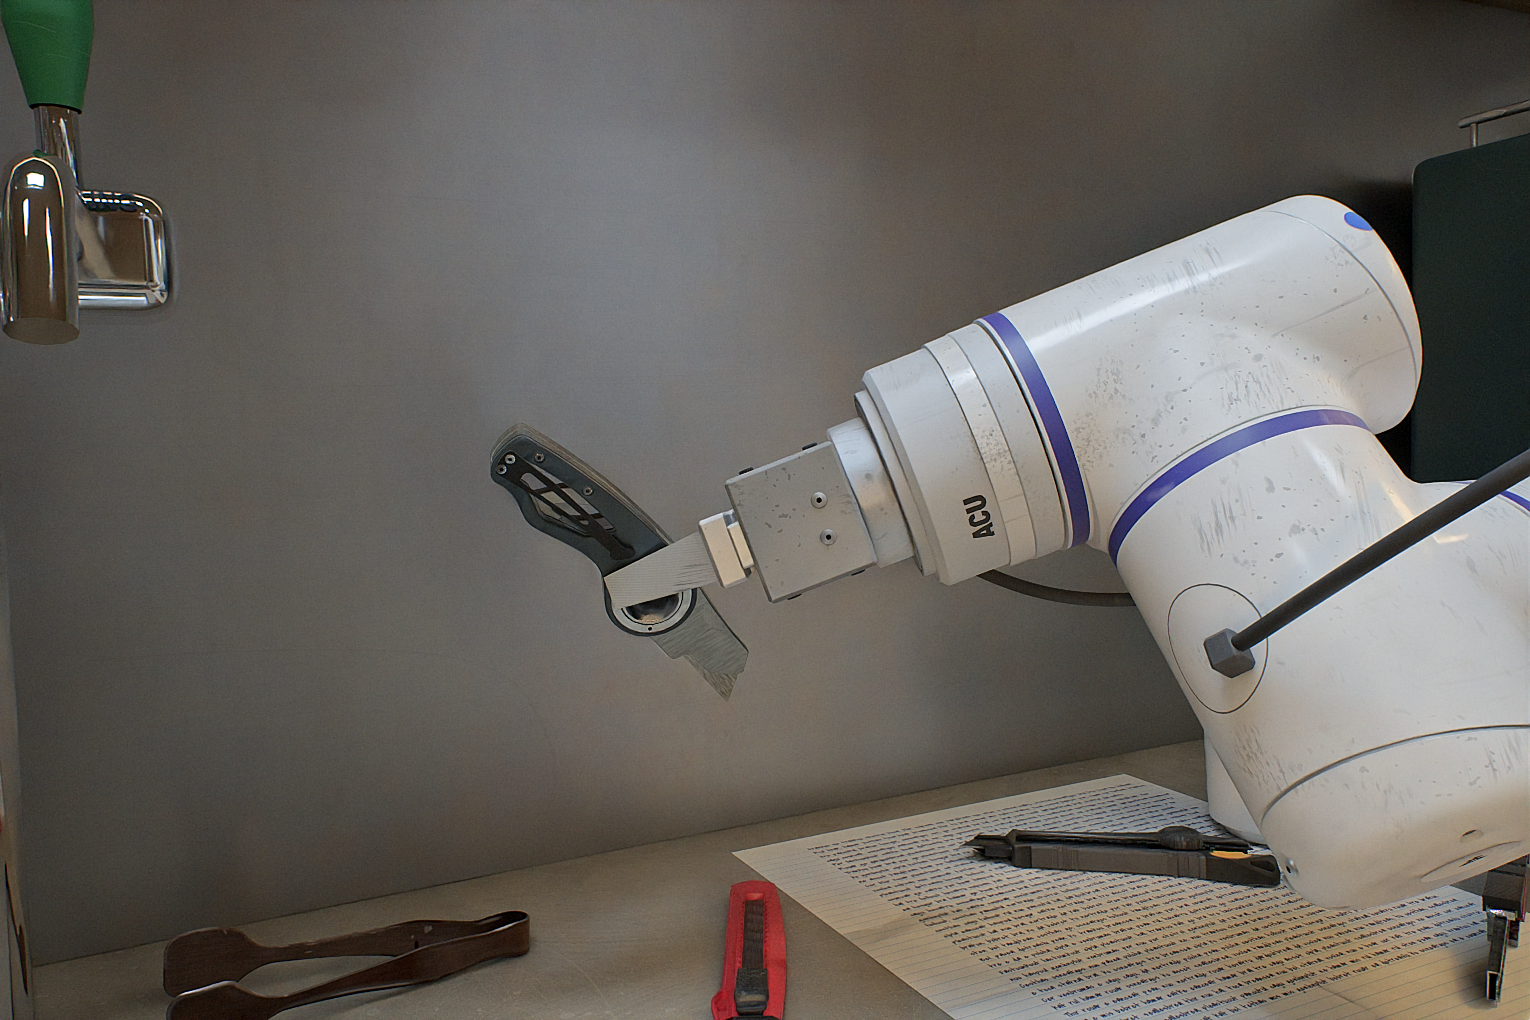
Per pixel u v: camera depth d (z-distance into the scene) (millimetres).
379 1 608
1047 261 803
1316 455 385
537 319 649
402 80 614
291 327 595
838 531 421
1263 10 882
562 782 666
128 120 561
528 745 656
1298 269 421
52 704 556
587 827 673
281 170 590
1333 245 422
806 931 562
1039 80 794
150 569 571
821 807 741
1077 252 814
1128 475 417
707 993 503
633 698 683
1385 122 945
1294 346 416
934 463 428
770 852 669
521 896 618
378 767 621
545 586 657
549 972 528
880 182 743
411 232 618
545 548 656
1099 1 814
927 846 671
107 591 564
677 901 604
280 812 601
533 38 643
